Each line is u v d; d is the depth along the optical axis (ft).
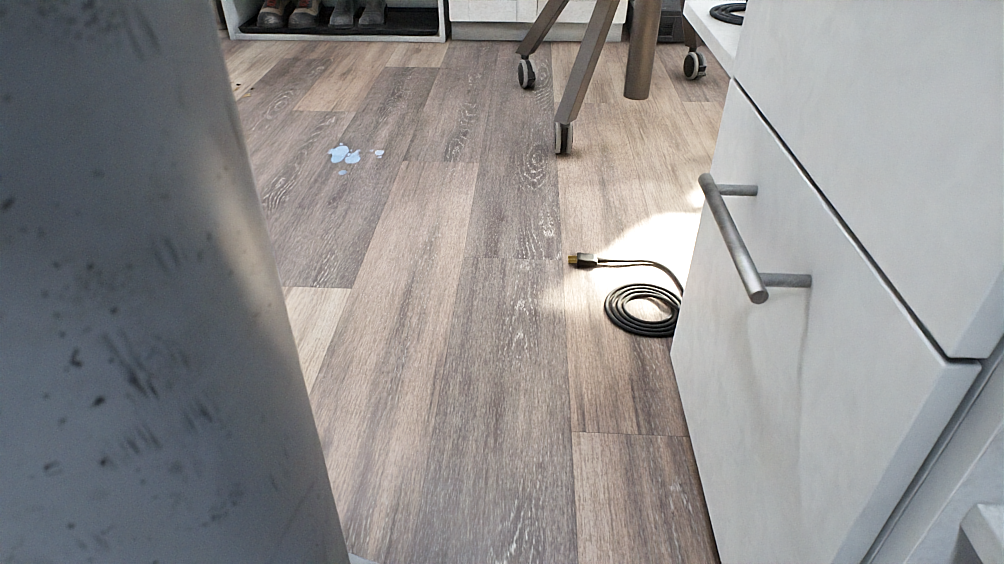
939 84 0.967
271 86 6.357
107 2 0.364
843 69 1.265
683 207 4.357
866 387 1.143
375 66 6.864
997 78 0.847
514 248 3.946
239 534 0.596
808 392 1.373
